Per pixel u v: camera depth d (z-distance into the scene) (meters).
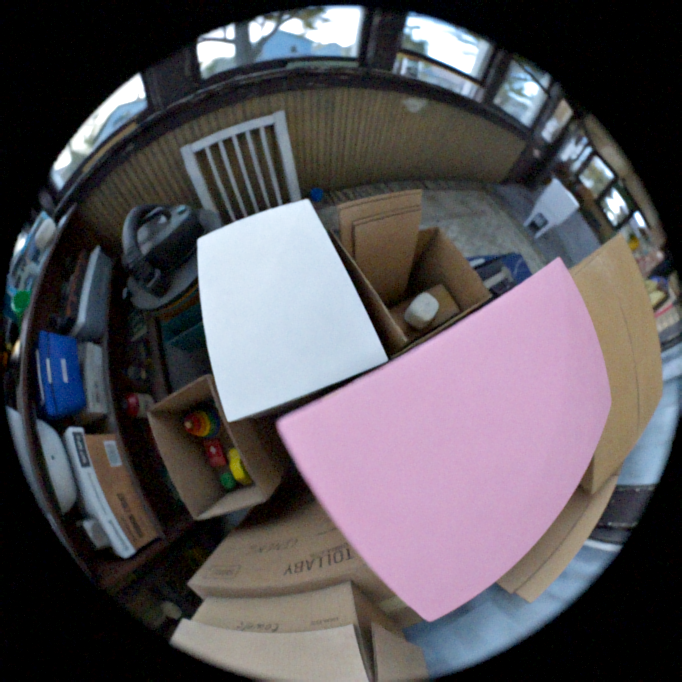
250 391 0.303
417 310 0.625
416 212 0.520
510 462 0.087
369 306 0.448
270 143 0.709
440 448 0.088
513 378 0.100
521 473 0.085
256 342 0.322
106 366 0.423
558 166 1.655
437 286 0.756
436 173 1.323
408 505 0.080
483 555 0.070
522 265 1.211
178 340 0.606
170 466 0.376
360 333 0.338
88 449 0.226
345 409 0.090
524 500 0.080
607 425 0.160
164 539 0.302
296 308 0.341
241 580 0.195
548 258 1.333
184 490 0.371
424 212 1.225
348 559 0.236
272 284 0.349
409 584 0.065
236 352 0.316
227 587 0.166
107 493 0.217
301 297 0.346
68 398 0.220
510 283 0.745
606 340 0.177
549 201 0.978
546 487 0.082
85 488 0.146
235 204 0.983
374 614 0.141
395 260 0.660
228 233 0.374
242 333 0.324
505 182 1.550
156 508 0.510
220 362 0.310
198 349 0.897
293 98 0.484
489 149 1.042
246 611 0.122
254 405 0.299
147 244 0.417
